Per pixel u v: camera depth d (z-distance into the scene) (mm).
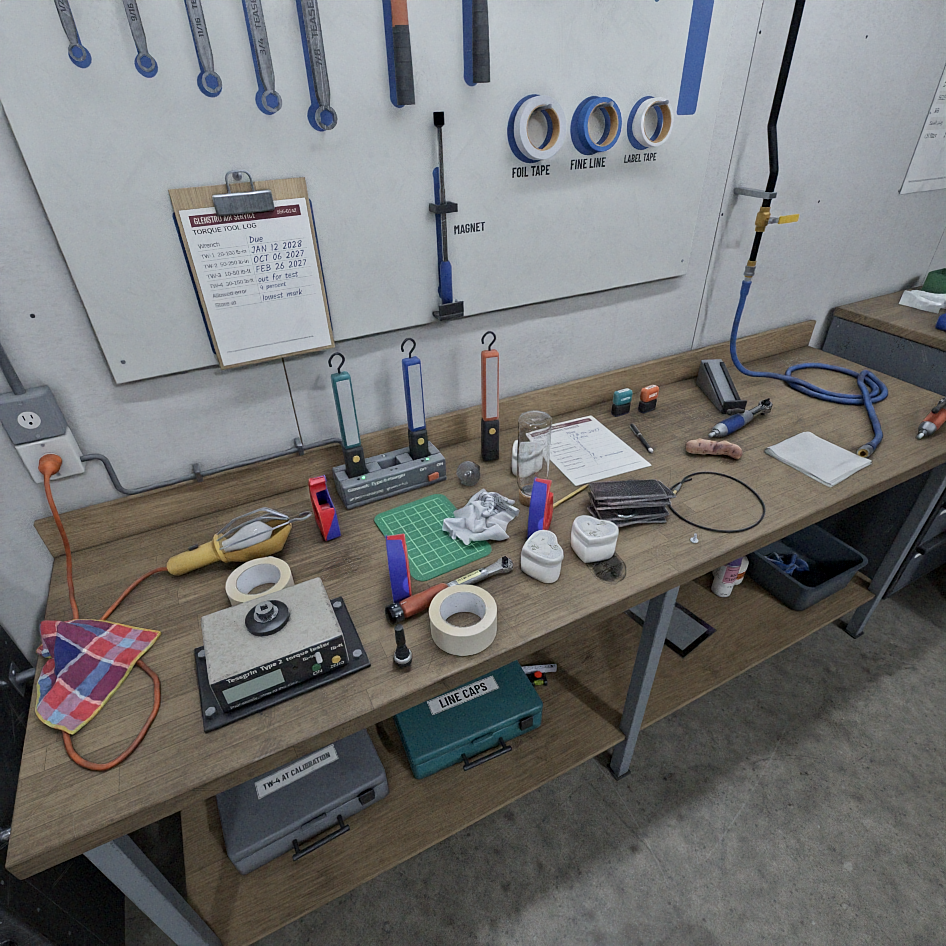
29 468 1018
